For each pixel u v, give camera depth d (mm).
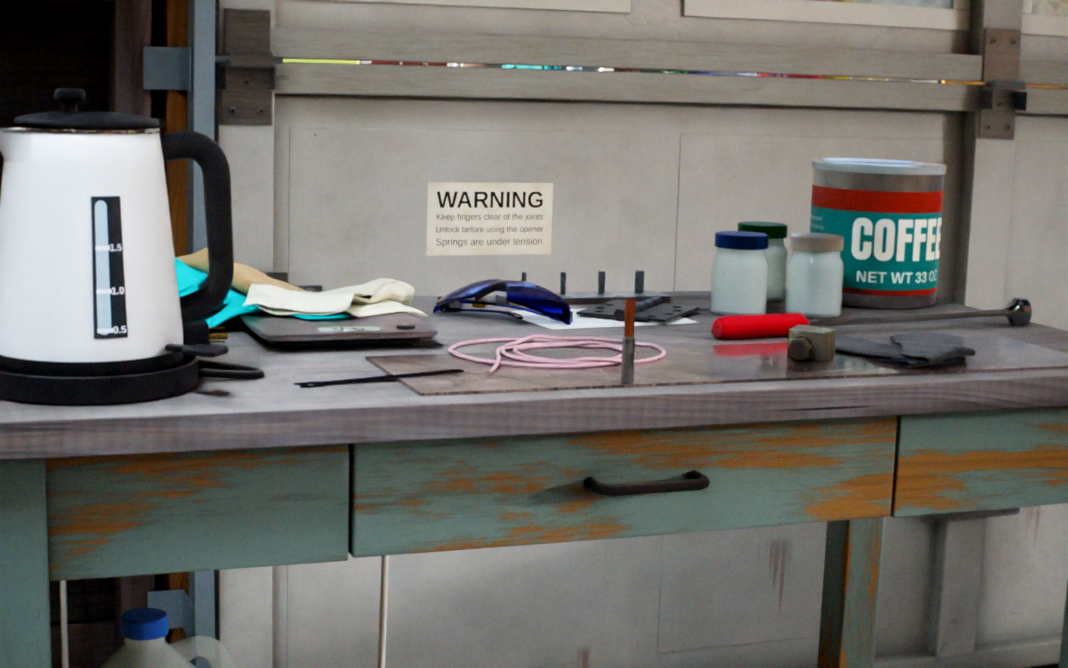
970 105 2819
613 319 1837
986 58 2811
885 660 2964
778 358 1611
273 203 2465
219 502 1358
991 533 3029
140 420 1280
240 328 1702
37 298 1308
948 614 2983
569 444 1459
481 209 2579
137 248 1328
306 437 1329
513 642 2723
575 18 2582
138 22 2370
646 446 1486
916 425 1585
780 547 2873
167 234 1365
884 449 1576
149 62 2376
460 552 2663
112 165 1311
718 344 1698
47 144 1300
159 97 2472
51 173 1300
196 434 1297
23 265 1311
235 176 2403
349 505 1409
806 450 1545
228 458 1355
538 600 2726
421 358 1549
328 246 2504
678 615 2824
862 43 2767
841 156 2787
